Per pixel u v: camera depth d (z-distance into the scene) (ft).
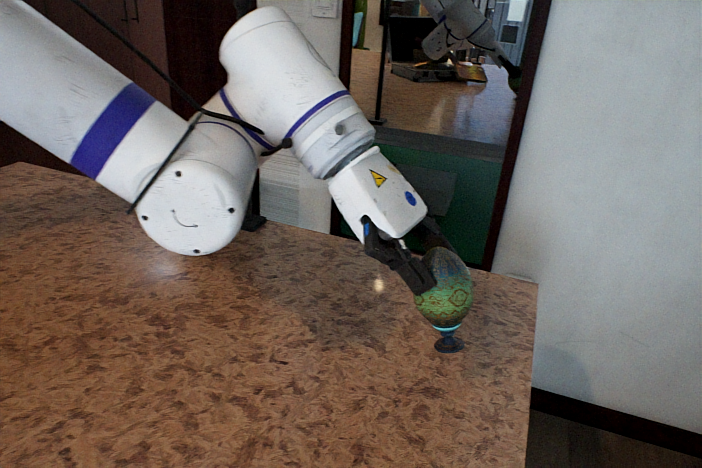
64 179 4.087
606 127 4.053
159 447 1.918
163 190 1.517
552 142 4.235
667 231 4.221
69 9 7.961
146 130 1.510
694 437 4.866
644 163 4.068
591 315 4.748
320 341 2.525
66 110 1.426
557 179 4.345
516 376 2.396
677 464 4.858
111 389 2.157
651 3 3.627
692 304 4.398
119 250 3.169
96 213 3.595
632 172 4.125
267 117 1.936
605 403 5.082
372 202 1.870
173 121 1.583
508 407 2.218
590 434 5.114
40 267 2.942
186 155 1.544
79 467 1.822
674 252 4.271
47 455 1.856
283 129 1.943
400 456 1.955
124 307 2.662
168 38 5.118
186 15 4.948
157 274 2.959
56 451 1.873
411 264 1.895
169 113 1.598
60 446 1.893
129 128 1.487
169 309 2.673
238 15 2.958
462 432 2.079
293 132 1.917
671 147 3.958
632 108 3.937
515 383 2.354
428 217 2.108
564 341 4.952
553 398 5.216
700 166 3.945
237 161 1.704
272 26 1.897
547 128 4.203
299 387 2.240
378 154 2.050
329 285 2.978
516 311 2.870
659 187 4.104
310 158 1.938
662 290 4.434
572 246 4.540
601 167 4.188
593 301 4.686
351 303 2.831
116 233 3.358
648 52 3.753
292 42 1.909
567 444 4.982
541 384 5.241
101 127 1.460
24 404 2.055
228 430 2.009
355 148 1.908
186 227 1.578
